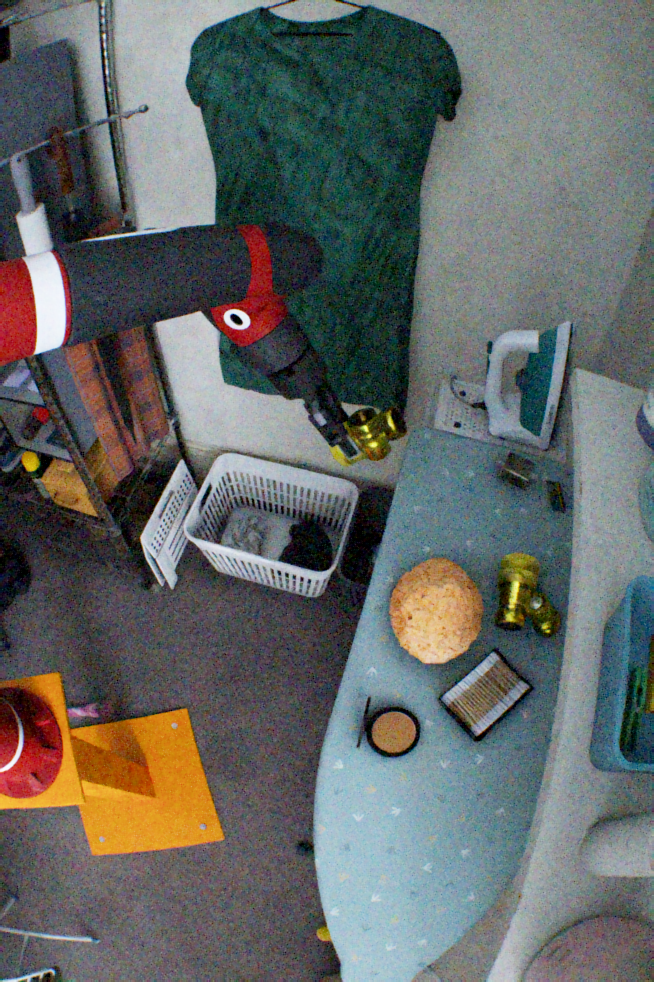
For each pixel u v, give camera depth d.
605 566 0.441
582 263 0.911
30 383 1.080
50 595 1.695
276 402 1.531
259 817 1.329
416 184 0.825
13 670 1.529
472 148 0.791
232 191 0.915
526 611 0.732
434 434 0.982
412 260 0.950
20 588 1.624
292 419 1.572
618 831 0.263
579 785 0.333
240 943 1.080
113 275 0.384
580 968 0.186
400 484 0.919
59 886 1.118
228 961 1.036
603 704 0.347
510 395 1.034
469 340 1.171
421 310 1.145
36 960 0.905
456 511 0.890
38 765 0.704
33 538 1.735
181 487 1.633
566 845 0.305
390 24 0.554
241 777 1.397
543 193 0.819
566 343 0.824
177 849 1.252
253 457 1.769
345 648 1.634
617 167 0.706
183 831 1.278
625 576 0.435
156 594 1.719
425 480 0.924
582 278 0.939
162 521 1.556
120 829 1.260
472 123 0.746
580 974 0.180
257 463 1.722
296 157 0.822
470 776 0.649
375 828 0.610
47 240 0.727
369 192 0.847
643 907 0.255
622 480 0.495
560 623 0.744
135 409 1.280
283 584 1.687
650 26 0.393
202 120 0.859
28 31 0.612
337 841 0.600
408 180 0.819
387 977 0.469
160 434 1.428
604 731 0.325
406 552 0.847
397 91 0.667
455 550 0.849
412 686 0.727
